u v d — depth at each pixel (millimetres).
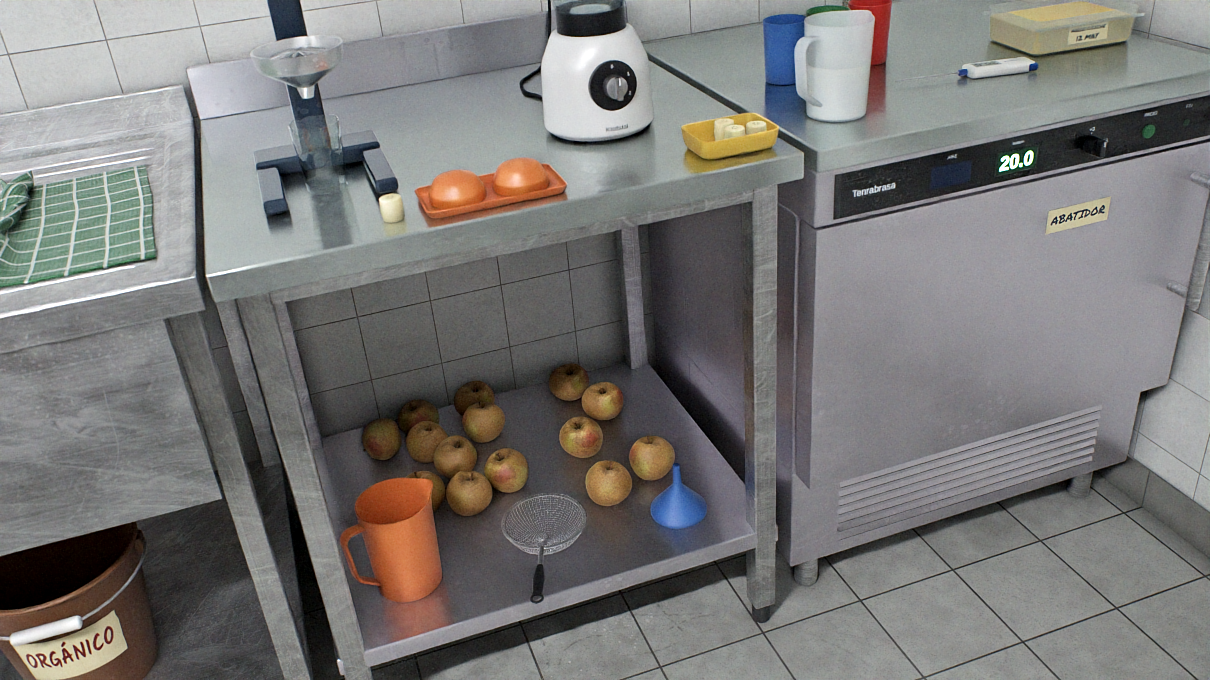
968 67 1668
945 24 1974
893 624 1869
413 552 1652
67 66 1724
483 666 1859
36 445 1266
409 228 1310
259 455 2163
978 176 1556
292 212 1390
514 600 1685
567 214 1358
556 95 1519
